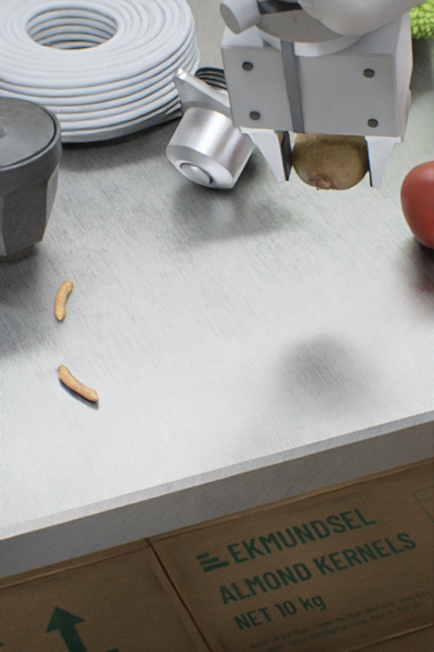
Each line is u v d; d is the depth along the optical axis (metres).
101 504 1.033
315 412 1.094
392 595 1.711
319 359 1.133
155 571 1.736
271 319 1.166
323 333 1.154
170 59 1.321
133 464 1.057
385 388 1.111
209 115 1.251
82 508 1.030
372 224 1.249
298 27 1.011
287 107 1.077
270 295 1.186
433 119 1.357
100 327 1.159
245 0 1.011
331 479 1.088
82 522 1.031
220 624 1.682
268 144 1.130
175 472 1.052
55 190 1.215
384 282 1.197
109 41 1.340
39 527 1.022
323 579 1.728
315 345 1.144
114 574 1.733
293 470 1.072
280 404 1.100
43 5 1.381
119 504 1.036
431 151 1.322
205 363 1.130
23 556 1.028
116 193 1.280
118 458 1.061
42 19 1.382
